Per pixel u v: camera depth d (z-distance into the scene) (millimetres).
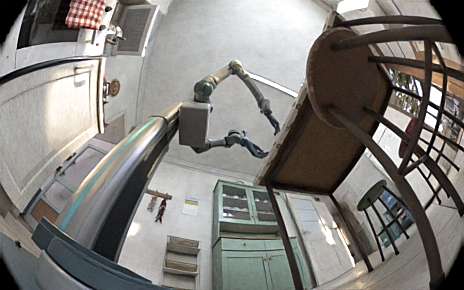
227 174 3089
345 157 769
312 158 751
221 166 3042
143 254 1231
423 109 51
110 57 1004
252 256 1319
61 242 72
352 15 869
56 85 261
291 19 1536
